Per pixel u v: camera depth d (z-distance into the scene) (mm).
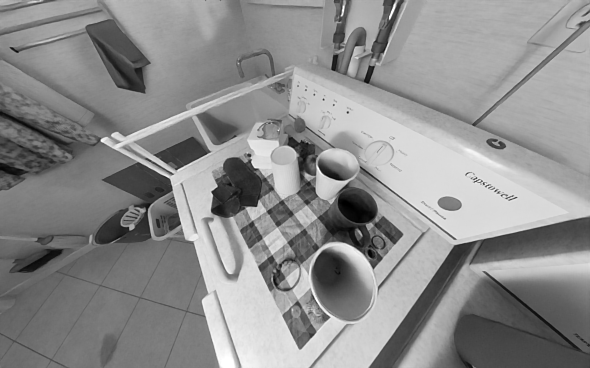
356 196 297
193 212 375
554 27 185
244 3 715
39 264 980
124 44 591
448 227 282
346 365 212
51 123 498
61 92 598
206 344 852
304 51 585
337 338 232
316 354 221
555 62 200
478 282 252
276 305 258
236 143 515
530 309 216
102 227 1078
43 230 907
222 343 236
